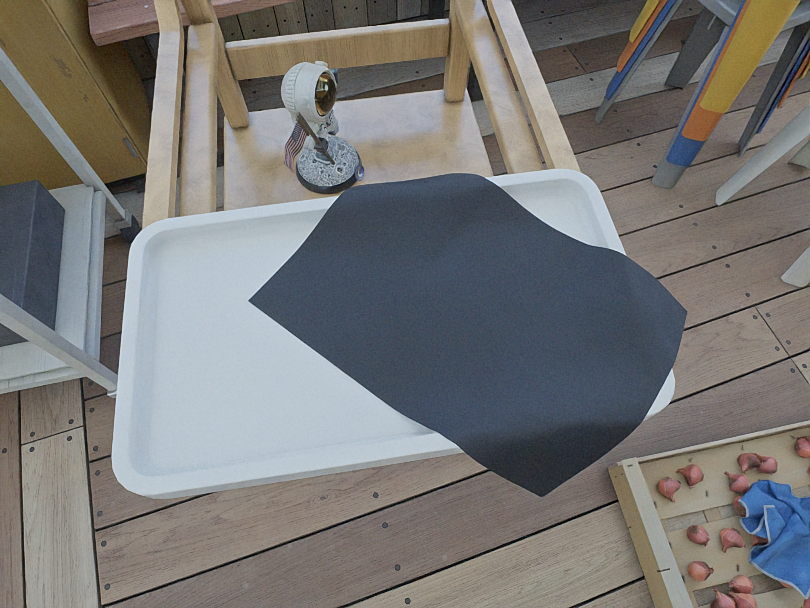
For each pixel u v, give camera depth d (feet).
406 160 2.403
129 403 1.213
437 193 1.480
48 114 3.257
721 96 3.767
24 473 3.573
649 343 1.272
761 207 4.565
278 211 1.457
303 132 1.889
